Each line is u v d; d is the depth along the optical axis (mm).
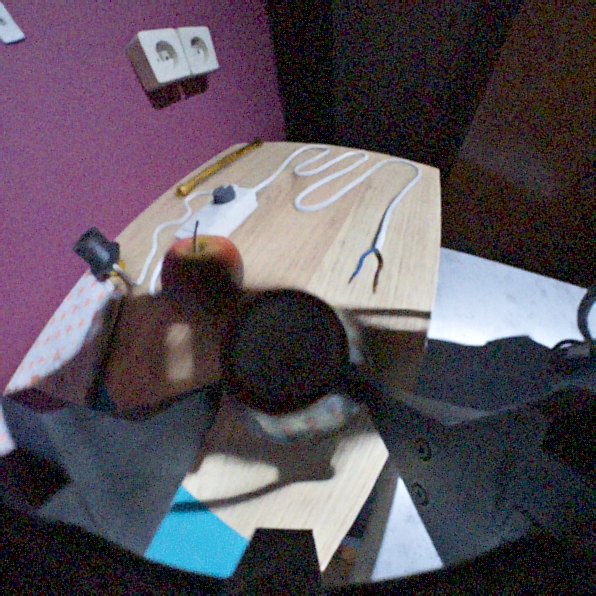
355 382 79
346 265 158
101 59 116
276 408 61
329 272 157
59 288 197
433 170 231
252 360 72
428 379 153
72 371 137
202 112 275
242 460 98
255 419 74
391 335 124
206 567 62
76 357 145
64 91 107
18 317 152
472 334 164
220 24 188
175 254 103
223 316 134
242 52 252
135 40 116
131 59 138
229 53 235
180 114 244
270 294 83
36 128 105
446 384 147
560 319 142
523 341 145
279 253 174
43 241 160
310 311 79
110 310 157
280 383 67
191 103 247
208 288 104
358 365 80
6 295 134
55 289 192
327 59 466
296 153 288
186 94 230
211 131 315
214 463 98
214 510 82
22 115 89
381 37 363
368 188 212
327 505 79
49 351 159
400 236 167
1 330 134
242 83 300
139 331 155
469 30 238
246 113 358
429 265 147
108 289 190
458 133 260
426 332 121
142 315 163
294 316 79
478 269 200
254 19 220
